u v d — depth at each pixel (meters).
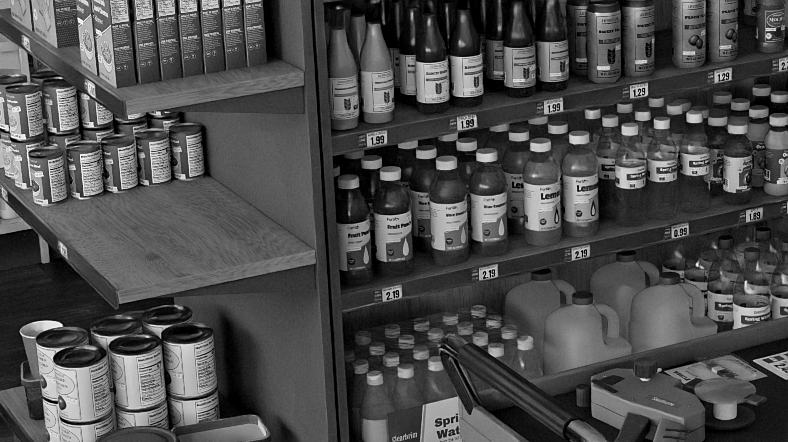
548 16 3.855
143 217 3.876
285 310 3.857
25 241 5.476
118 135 4.053
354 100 3.707
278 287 3.656
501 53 3.898
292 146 3.668
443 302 4.285
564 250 3.962
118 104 3.445
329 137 3.614
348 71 3.686
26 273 5.439
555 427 2.165
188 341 3.945
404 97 3.858
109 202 3.973
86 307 5.178
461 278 3.877
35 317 5.128
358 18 3.761
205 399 3.994
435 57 3.757
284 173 3.729
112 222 3.857
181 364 3.960
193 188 4.032
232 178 3.991
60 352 3.930
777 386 2.549
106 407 3.914
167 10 3.500
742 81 4.467
